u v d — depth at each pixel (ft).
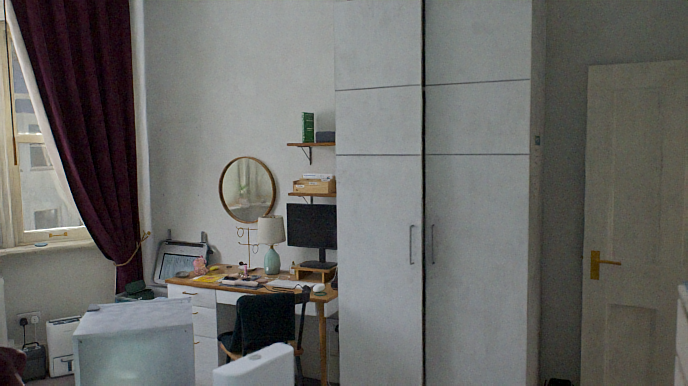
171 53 13.691
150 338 7.808
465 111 8.747
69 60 12.038
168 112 13.903
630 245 9.047
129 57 13.540
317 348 12.617
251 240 13.157
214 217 13.574
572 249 10.082
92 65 12.555
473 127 8.716
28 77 11.499
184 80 13.592
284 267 12.822
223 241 13.521
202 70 13.327
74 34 12.473
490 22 8.460
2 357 7.485
